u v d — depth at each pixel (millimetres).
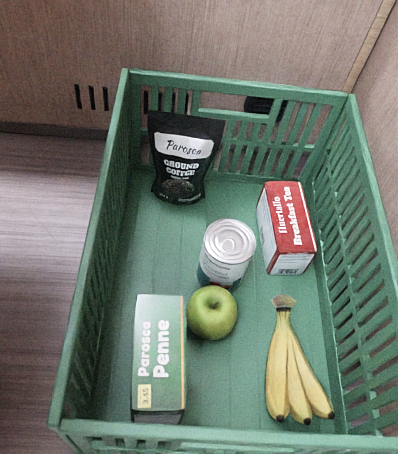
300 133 853
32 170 809
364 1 633
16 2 639
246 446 427
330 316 649
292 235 677
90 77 748
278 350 617
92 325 517
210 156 702
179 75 639
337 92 654
